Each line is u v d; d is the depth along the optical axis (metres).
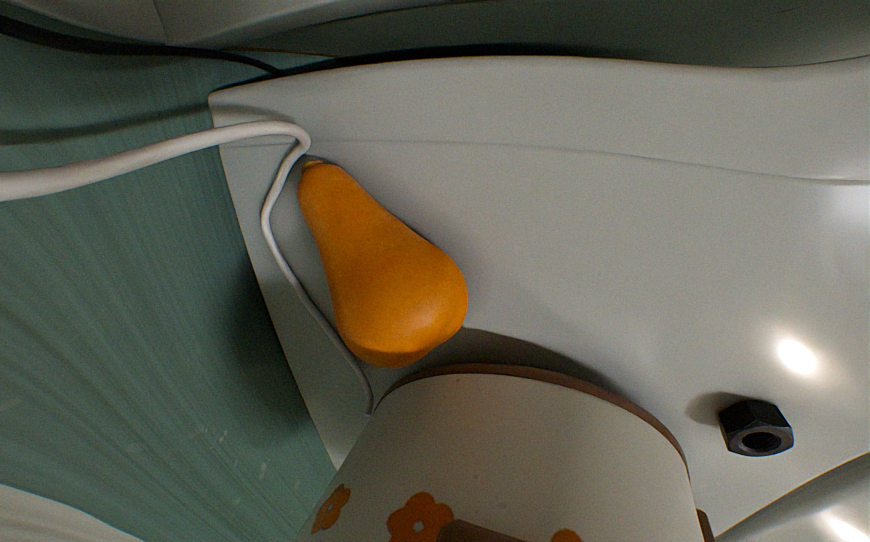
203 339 0.250
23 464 0.148
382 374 0.260
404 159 0.161
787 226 0.113
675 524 0.118
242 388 0.297
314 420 0.357
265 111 0.172
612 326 0.167
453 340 0.213
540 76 0.121
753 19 0.149
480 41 0.273
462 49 0.322
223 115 0.184
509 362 0.206
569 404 0.155
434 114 0.144
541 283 0.170
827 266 0.114
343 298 0.141
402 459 0.145
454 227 0.171
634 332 0.164
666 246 0.137
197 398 0.248
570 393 0.161
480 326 0.199
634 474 0.128
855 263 0.110
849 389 0.135
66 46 0.116
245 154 0.194
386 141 0.159
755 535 0.221
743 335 0.142
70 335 0.156
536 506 0.112
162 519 0.219
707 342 0.152
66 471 0.162
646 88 0.110
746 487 0.192
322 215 0.151
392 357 0.140
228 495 0.286
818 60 0.255
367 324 0.134
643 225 0.137
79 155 0.148
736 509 0.206
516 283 0.175
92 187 0.156
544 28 0.209
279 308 0.265
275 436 0.351
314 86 0.155
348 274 0.141
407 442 0.154
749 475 0.185
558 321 0.178
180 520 0.234
